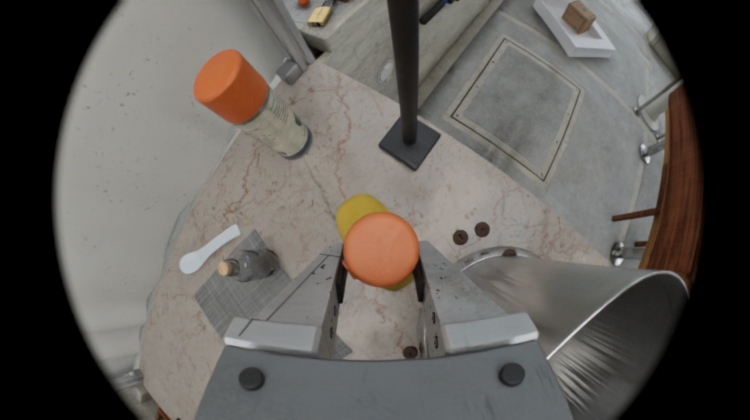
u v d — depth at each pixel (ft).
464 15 3.596
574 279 0.357
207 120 1.062
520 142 3.756
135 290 1.017
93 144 0.495
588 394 0.457
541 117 3.768
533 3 4.167
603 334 0.555
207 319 1.107
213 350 1.076
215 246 1.122
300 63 1.173
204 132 1.067
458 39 4.193
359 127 1.154
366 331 1.011
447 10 2.941
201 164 1.136
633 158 3.377
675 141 1.798
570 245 0.950
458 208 1.045
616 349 0.456
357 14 1.700
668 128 2.193
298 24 1.692
